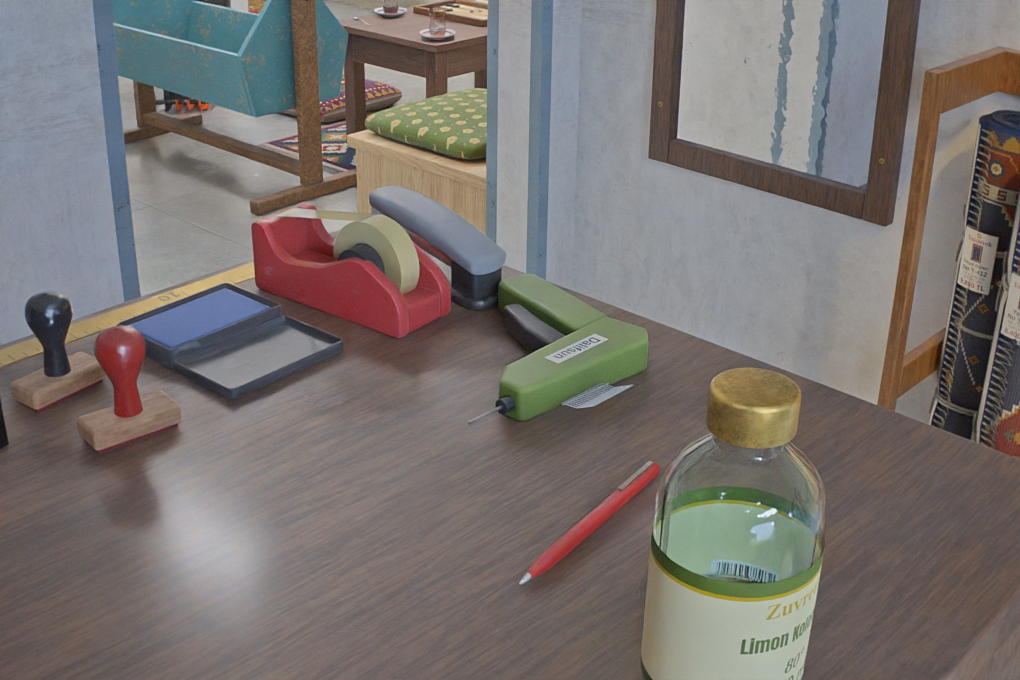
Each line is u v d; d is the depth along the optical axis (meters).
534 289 0.921
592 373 0.823
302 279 0.940
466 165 3.043
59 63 1.808
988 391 1.971
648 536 0.688
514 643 0.606
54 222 1.889
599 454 0.765
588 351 0.833
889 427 0.796
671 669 0.508
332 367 0.863
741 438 0.469
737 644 0.489
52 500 0.710
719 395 0.471
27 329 1.912
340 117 4.564
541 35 2.553
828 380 2.488
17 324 1.896
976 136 1.979
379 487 0.729
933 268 2.248
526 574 0.645
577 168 2.768
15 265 1.862
